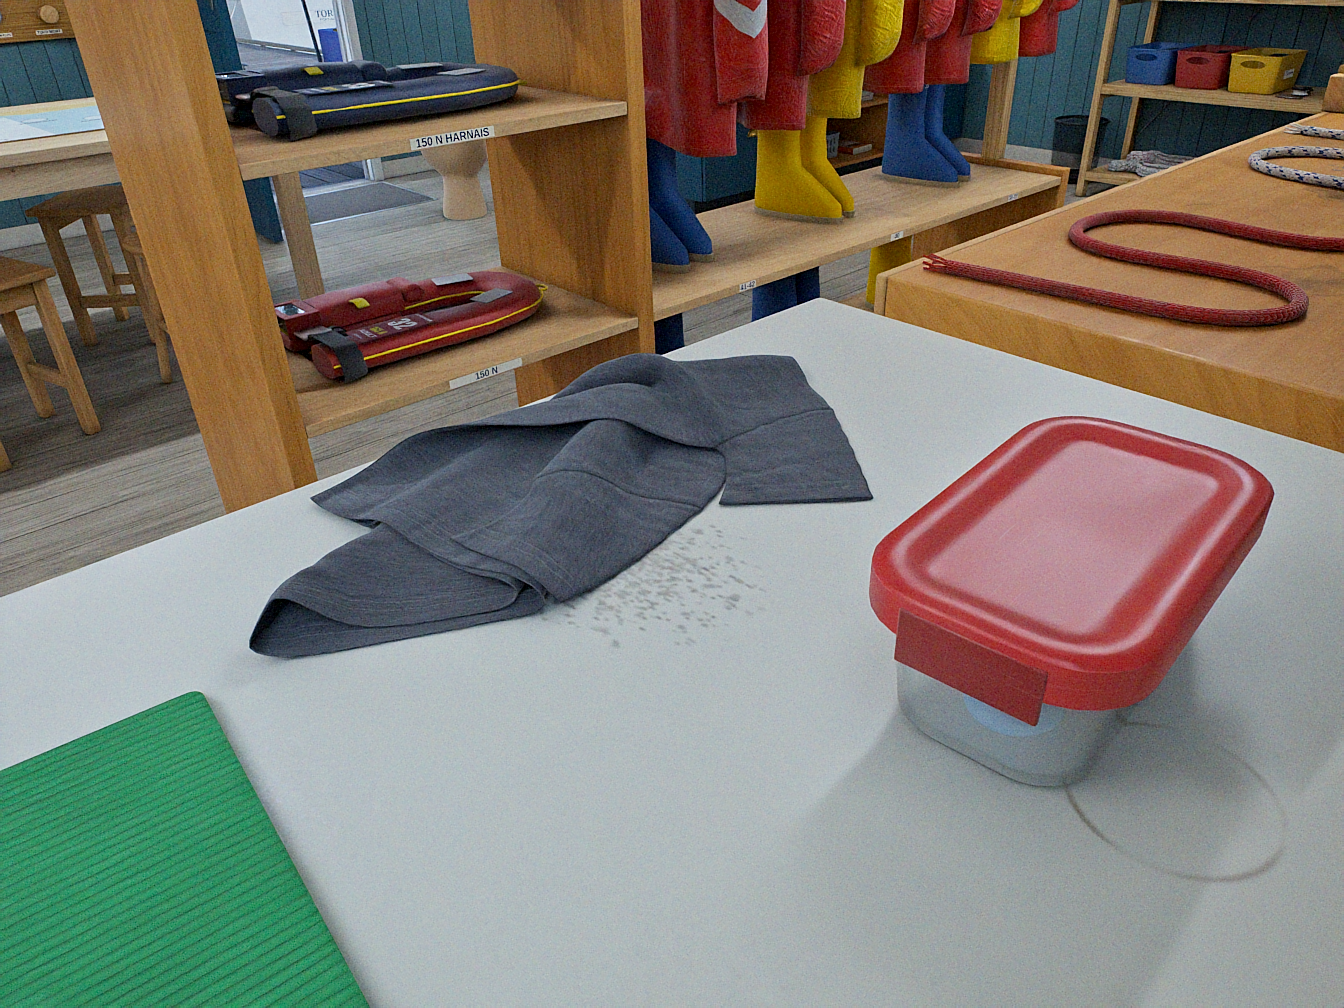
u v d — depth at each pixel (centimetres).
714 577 43.9
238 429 168.1
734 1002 26.5
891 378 62.3
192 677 38.9
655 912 29.0
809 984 26.9
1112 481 37.7
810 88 217.4
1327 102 143.7
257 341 142.4
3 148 237.0
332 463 248.4
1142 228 93.8
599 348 205.9
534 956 27.9
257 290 139.7
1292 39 415.2
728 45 180.8
